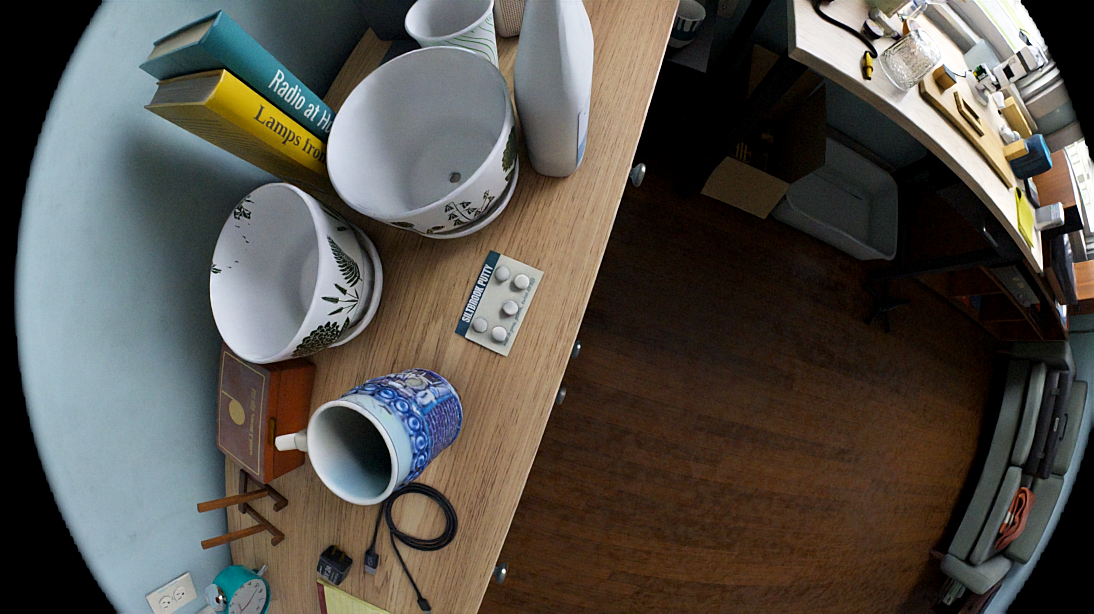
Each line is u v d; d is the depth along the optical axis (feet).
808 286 3.418
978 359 3.197
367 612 0.894
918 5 0.969
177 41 0.285
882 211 3.202
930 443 3.153
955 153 1.054
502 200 0.982
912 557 2.958
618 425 3.375
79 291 0.333
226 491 0.967
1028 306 1.719
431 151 0.987
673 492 3.296
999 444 2.407
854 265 3.415
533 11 0.470
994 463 2.363
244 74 0.389
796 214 3.117
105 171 0.356
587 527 3.292
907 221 3.164
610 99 1.035
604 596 3.203
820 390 3.320
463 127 0.951
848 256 3.426
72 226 0.272
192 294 0.827
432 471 0.961
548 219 1.009
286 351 0.622
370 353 0.994
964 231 2.167
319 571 0.852
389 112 0.811
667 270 3.480
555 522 3.307
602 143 1.023
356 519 0.951
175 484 0.734
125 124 0.372
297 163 0.647
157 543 0.538
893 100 1.084
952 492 3.018
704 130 3.032
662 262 3.488
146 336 0.634
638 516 3.285
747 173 2.887
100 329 0.431
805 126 2.643
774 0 2.072
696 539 3.234
